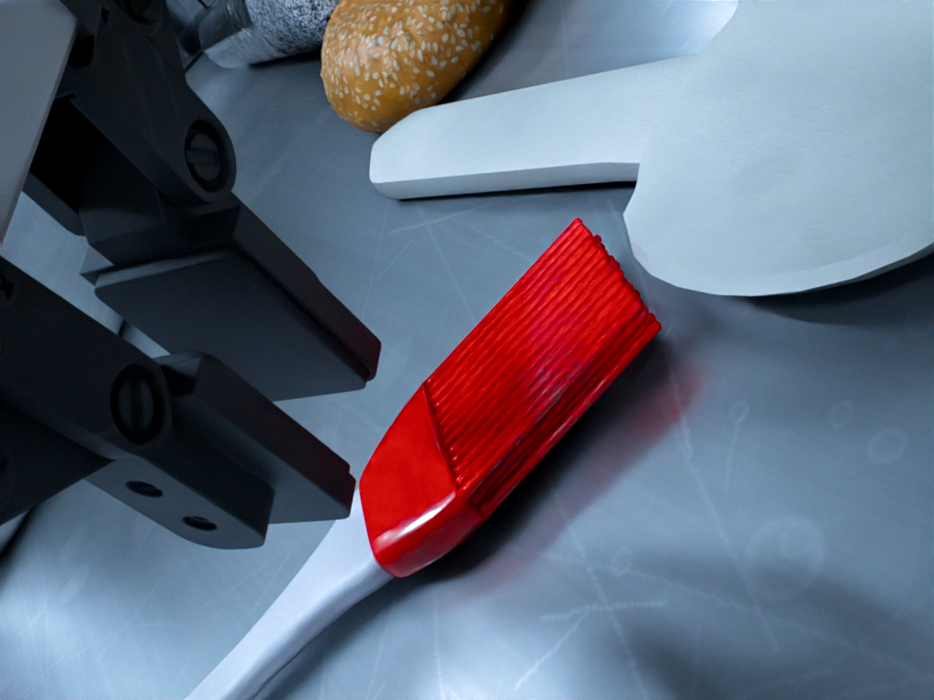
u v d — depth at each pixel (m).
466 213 0.277
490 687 0.179
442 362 0.223
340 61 0.331
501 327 0.214
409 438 0.214
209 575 0.274
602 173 0.224
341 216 0.338
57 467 0.139
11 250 0.378
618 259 0.217
